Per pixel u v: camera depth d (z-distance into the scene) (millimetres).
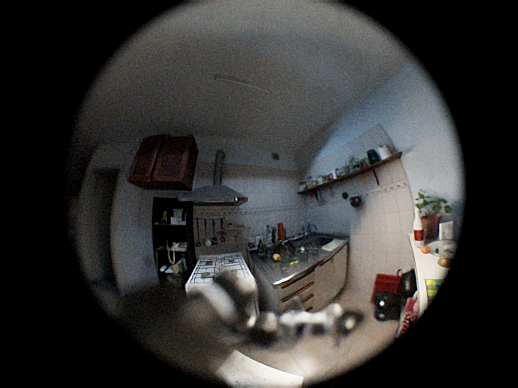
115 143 537
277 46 323
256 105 934
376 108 500
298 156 1927
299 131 1395
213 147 1331
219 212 1136
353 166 802
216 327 54
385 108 407
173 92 517
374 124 586
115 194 504
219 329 55
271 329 103
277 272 581
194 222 977
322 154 1377
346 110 854
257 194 1408
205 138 1301
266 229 1312
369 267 558
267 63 475
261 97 835
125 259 378
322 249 816
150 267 541
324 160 1348
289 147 1830
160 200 793
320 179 1294
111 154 496
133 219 606
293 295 458
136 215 642
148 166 605
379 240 556
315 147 1500
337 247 752
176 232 844
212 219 1053
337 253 780
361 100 623
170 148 776
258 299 813
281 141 1643
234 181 1326
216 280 142
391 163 499
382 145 506
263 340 78
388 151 461
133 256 464
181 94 578
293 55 388
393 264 331
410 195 327
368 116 622
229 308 91
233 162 1398
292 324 105
